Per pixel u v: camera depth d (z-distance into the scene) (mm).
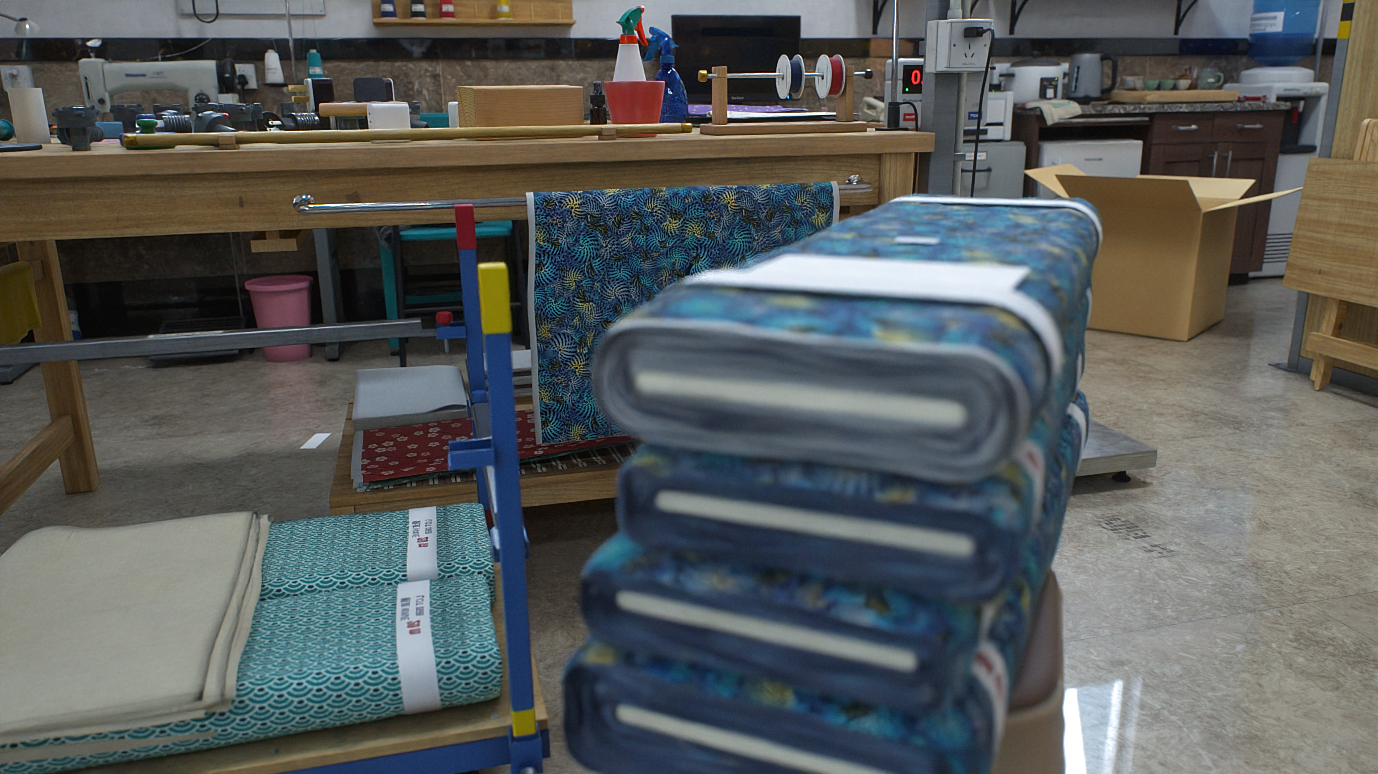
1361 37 2944
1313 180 3046
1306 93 4583
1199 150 4391
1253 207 4549
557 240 1688
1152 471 2438
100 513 2271
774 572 587
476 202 1648
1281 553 2004
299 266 4060
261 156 1598
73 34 3673
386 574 1395
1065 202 1078
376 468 1894
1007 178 4225
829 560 558
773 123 1942
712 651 595
